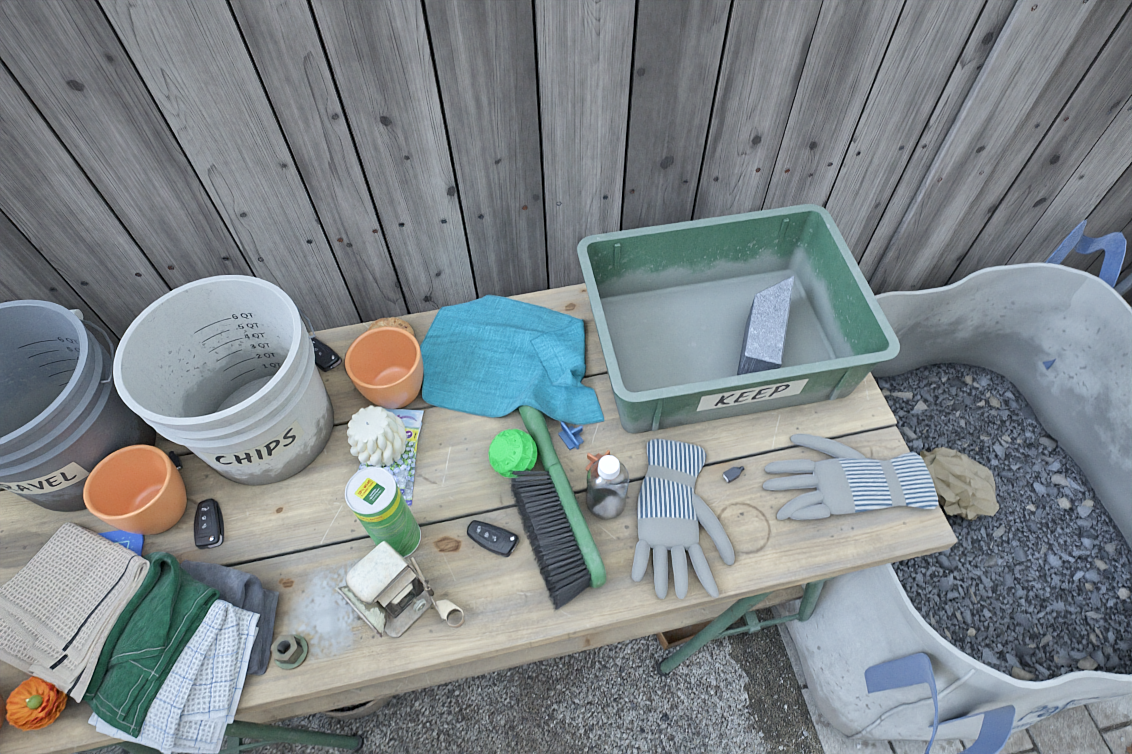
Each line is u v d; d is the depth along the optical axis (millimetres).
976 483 1609
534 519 1027
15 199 1014
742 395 1107
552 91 1060
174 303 1040
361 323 1301
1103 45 1228
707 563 1049
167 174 1035
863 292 1132
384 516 931
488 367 1242
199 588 970
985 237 1624
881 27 1093
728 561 1039
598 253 1222
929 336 1760
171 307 1040
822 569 1042
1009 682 1084
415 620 1006
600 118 1120
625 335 1270
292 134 1026
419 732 1651
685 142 1199
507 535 1062
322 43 941
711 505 1099
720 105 1151
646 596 1024
